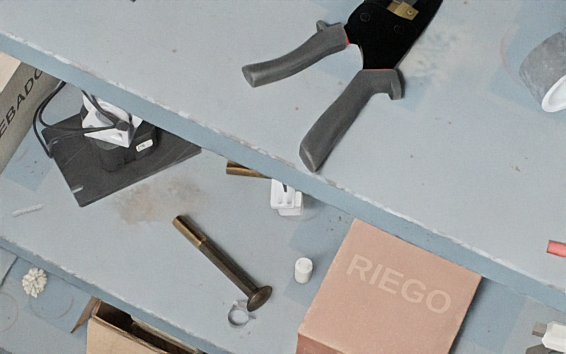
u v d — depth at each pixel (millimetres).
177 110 1134
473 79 1157
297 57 1136
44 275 2182
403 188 1103
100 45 1165
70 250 1646
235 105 1138
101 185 1680
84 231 1659
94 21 1177
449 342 1516
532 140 1129
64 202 1678
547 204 1099
